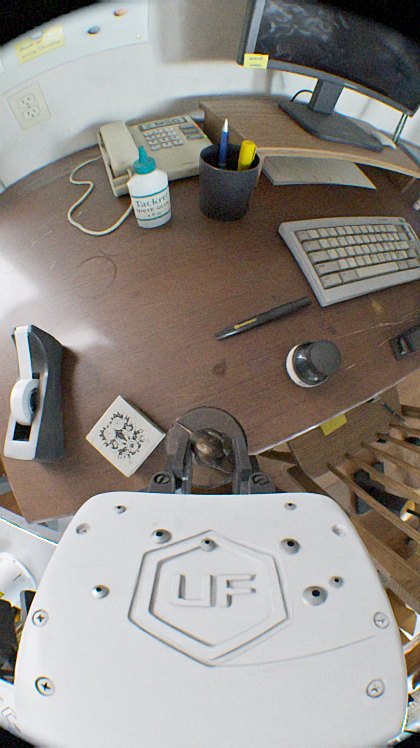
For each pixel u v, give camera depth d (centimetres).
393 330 32.1
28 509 25.8
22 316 28.6
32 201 30.9
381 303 32.5
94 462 27.4
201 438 14.8
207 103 25.4
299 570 5.1
